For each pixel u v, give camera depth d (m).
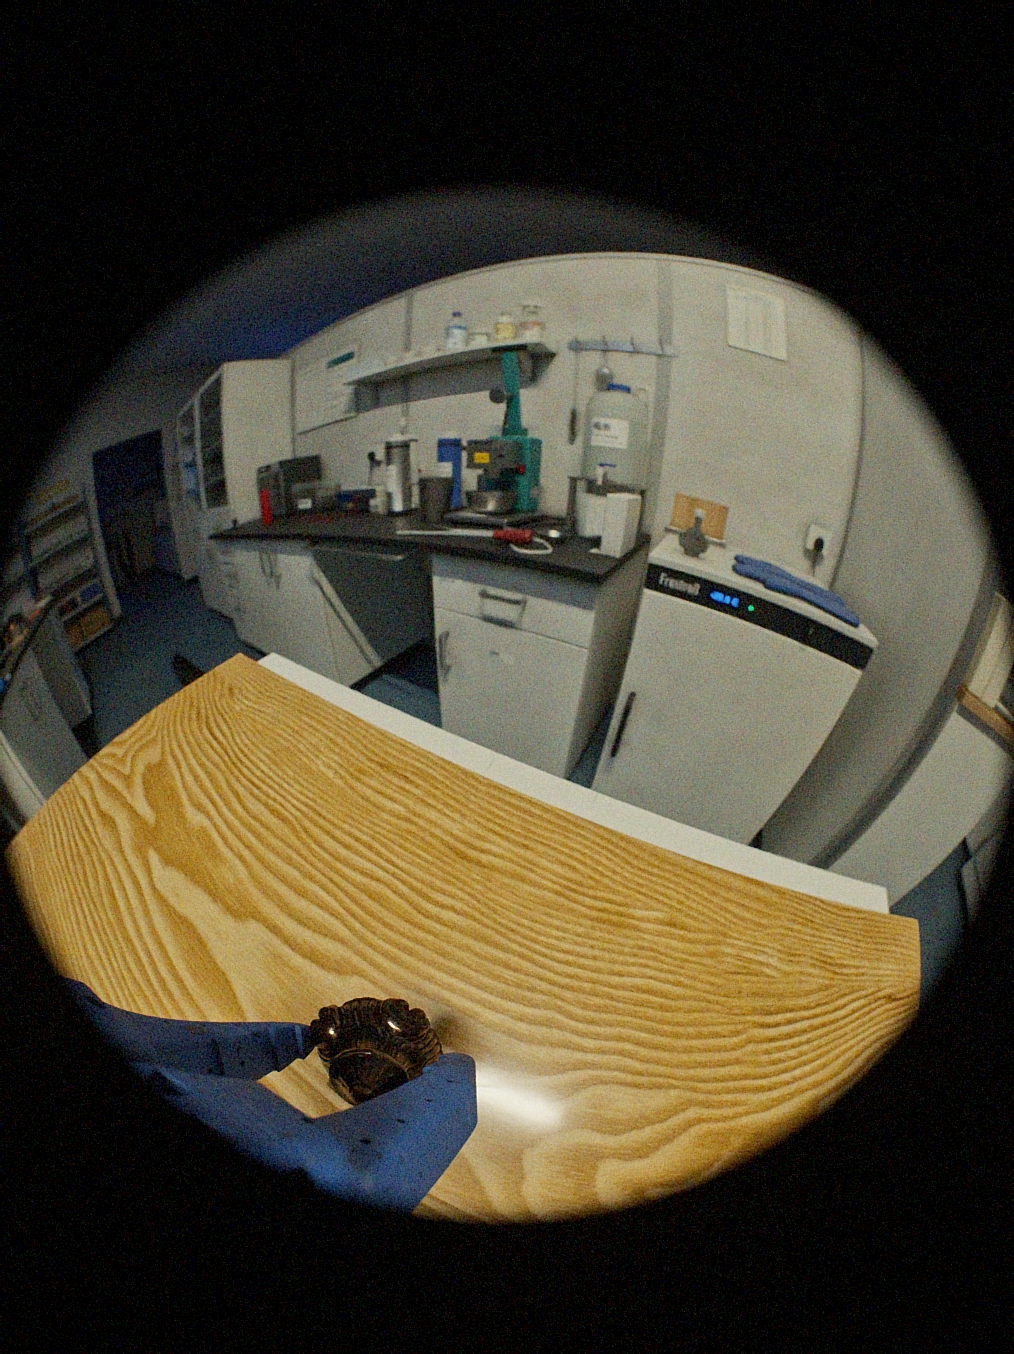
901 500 0.393
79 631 1.977
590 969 0.165
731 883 0.202
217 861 0.194
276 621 1.539
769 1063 0.093
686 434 0.901
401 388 1.253
